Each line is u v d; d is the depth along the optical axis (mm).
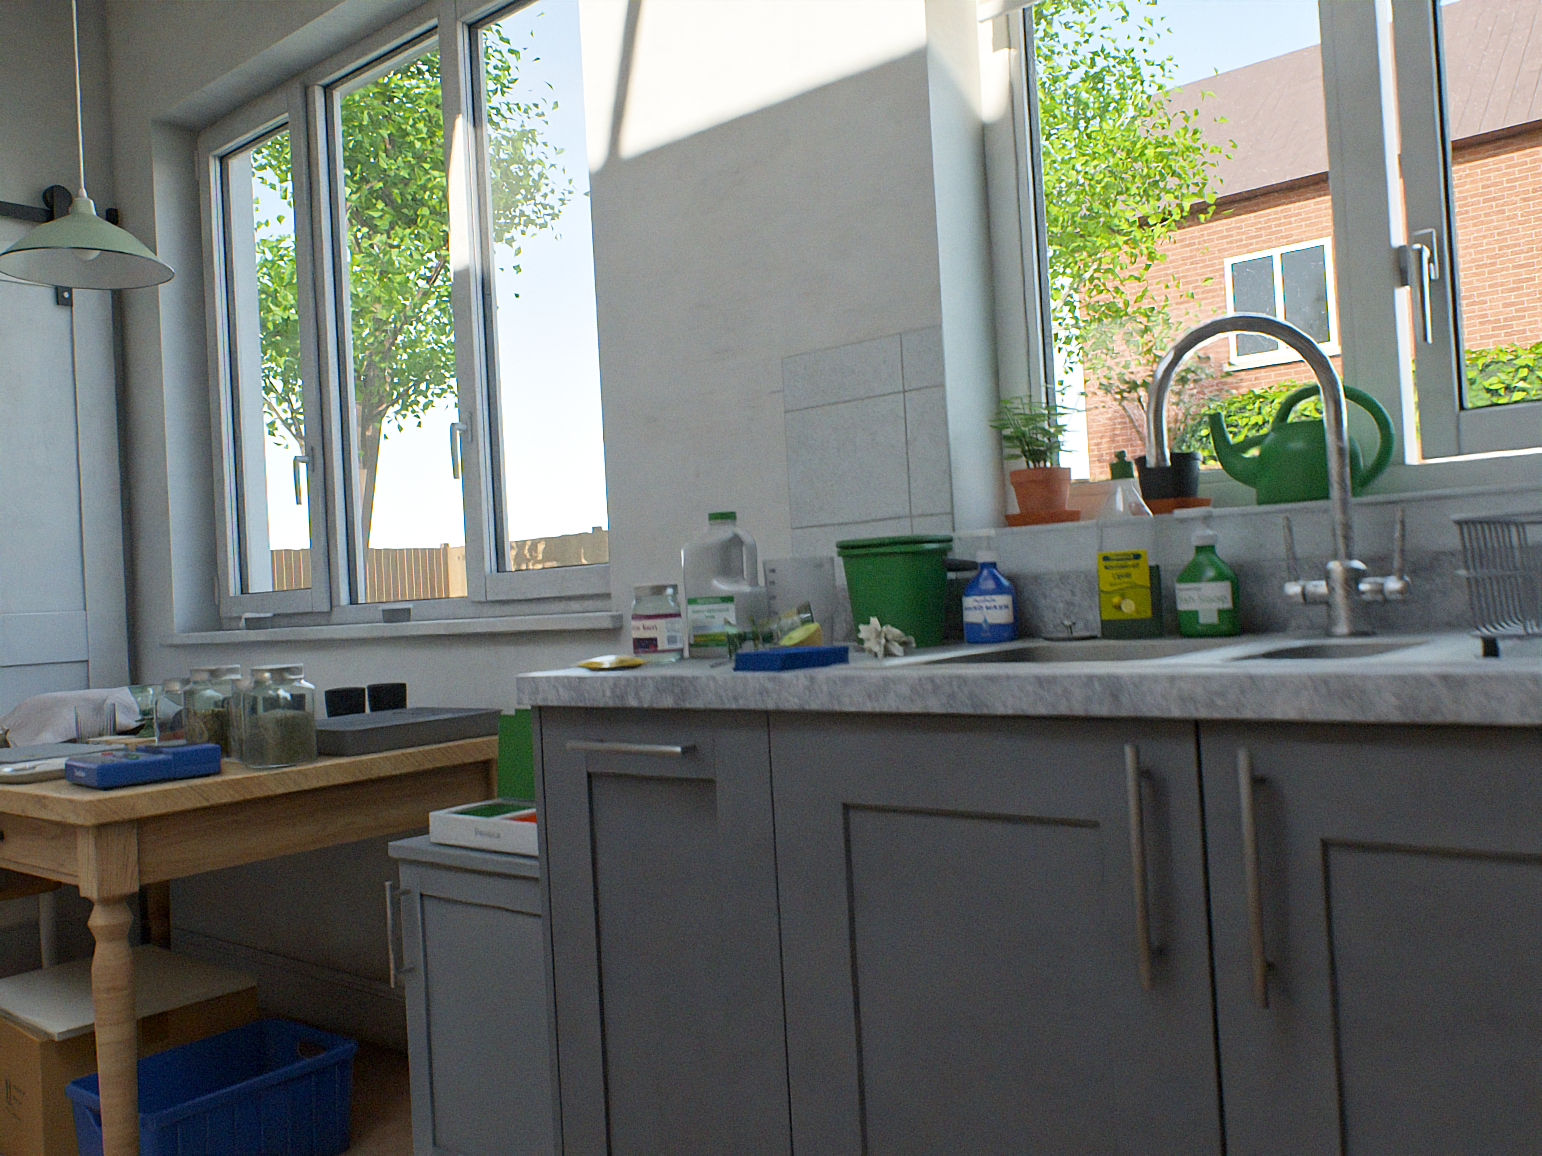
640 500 2424
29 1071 2352
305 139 3372
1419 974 1033
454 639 2801
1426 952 1029
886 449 2053
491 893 1984
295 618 3472
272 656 3293
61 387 3620
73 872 2035
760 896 1474
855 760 1380
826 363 2126
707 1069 1544
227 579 3660
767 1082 1473
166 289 3668
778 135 2192
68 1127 2333
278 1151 2288
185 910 3625
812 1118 1428
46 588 3560
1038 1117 1255
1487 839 993
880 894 1371
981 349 2076
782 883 1448
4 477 3494
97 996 1950
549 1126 1919
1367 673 1030
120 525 3714
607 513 2482
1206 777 1134
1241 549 1694
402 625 2865
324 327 3351
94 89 3789
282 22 3199
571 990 1687
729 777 1500
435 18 3027
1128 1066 1187
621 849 1632
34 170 3648
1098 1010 1212
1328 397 1504
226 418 3680
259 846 2158
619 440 2457
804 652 1483
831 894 1404
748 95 2233
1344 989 1070
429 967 2105
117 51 3786
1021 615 1891
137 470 3759
